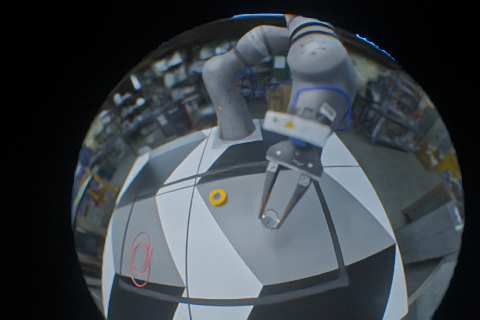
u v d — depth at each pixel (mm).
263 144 583
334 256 341
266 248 363
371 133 1918
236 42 1355
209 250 362
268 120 144
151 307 253
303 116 157
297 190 220
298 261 342
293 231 383
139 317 218
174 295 288
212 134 672
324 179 472
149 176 550
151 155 664
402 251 891
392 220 1239
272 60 1650
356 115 2062
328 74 98
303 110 151
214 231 391
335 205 418
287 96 1844
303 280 316
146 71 1235
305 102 143
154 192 486
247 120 552
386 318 211
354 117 2081
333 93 124
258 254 356
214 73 275
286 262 342
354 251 341
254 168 507
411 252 758
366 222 382
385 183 1527
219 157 555
